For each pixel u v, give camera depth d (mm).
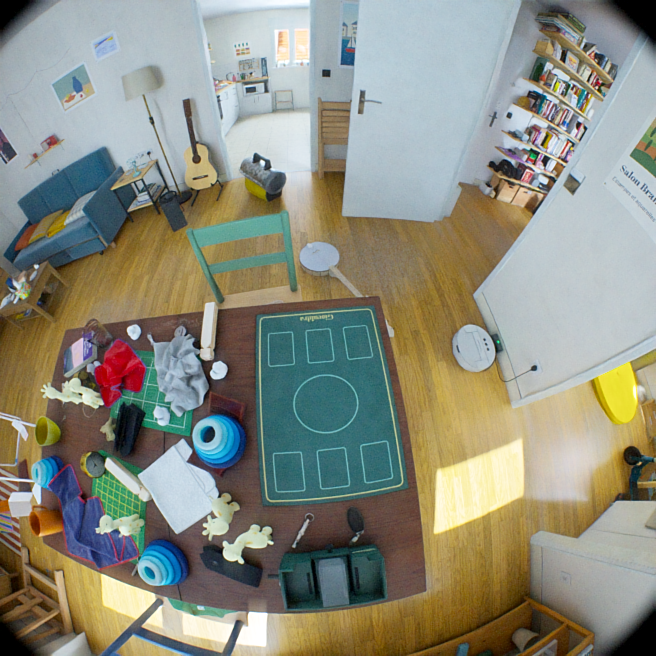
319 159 2142
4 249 1477
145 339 626
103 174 1598
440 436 1177
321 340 635
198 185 2045
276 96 3920
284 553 384
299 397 564
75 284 1683
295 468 485
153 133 1599
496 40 535
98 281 1686
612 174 392
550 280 905
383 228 1949
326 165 2260
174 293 1604
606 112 283
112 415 506
